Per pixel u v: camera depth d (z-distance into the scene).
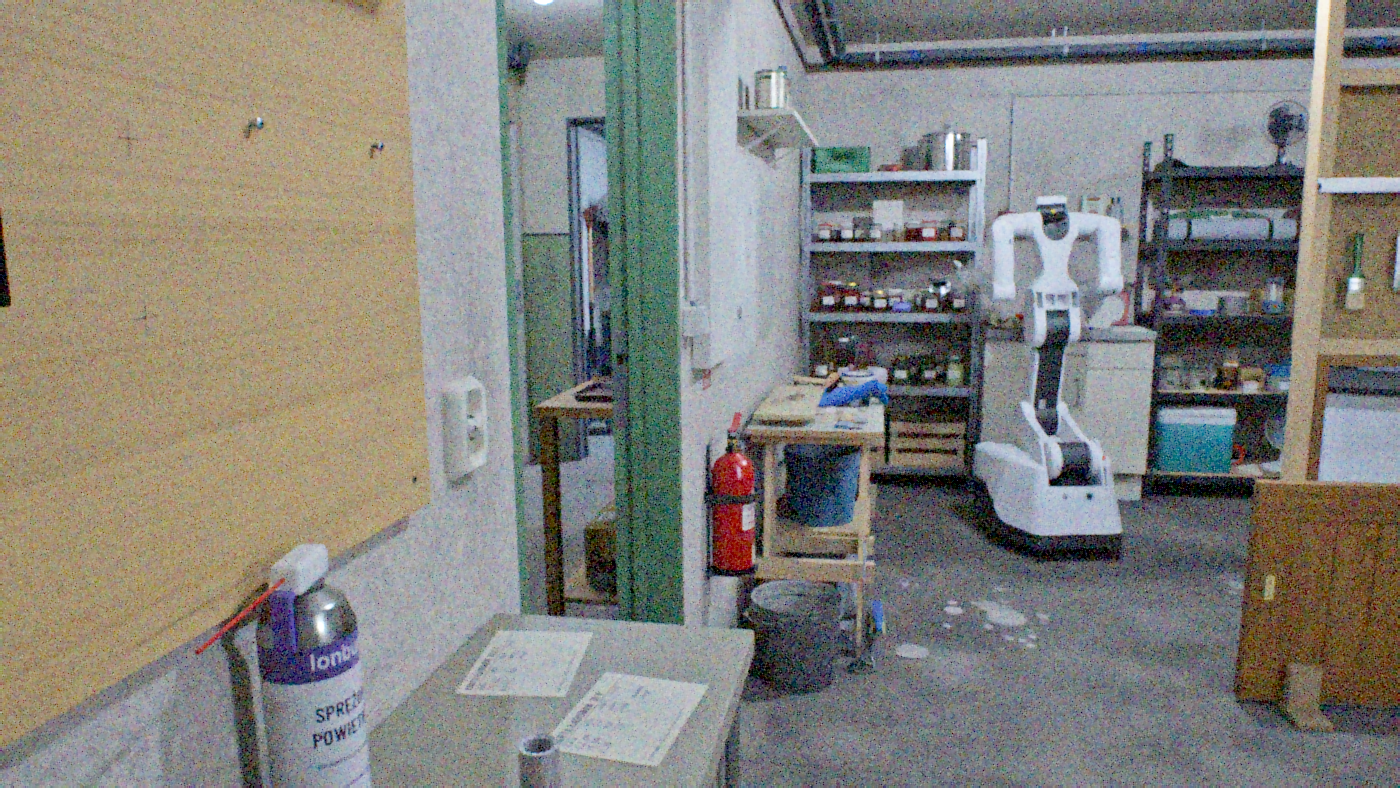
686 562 2.164
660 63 1.936
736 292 2.525
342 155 0.720
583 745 0.786
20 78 0.443
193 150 0.562
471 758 0.769
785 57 4.039
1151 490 4.869
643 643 0.992
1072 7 4.213
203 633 0.608
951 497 4.784
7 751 0.465
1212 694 2.656
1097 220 3.984
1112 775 2.259
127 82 0.509
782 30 3.906
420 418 0.854
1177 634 3.072
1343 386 3.111
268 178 0.633
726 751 1.010
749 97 3.002
